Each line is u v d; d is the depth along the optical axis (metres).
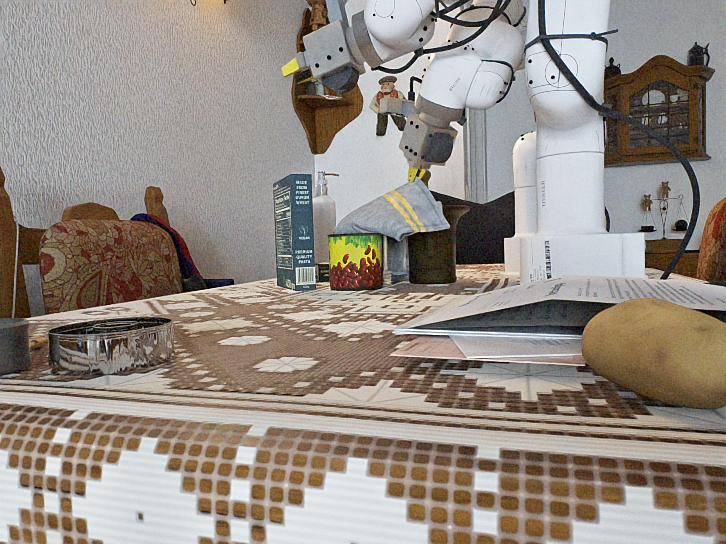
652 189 3.596
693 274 3.244
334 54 0.744
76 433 0.219
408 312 0.545
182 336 0.446
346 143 2.588
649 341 0.211
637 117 3.423
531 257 0.637
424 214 0.835
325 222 1.176
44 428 0.222
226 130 1.866
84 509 0.207
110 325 0.356
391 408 0.228
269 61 2.192
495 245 1.644
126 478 0.202
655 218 3.600
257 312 0.588
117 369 0.313
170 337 0.347
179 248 1.334
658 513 0.149
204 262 1.725
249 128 2.023
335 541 0.176
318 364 0.324
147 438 0.206
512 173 3.870
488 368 0.297
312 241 0.852
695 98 3.309
